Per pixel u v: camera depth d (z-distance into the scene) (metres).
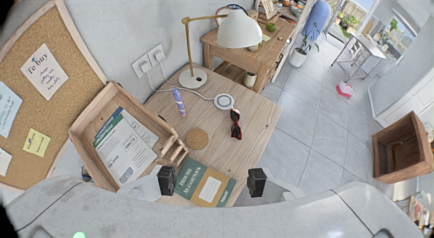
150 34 0.466
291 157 1.299
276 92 1.707
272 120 0.642
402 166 0.909
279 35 0.860
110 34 0.314
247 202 1.068
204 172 0.491
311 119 1.549
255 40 0.347
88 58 0.276
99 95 0.355
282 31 0.907
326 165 1.261
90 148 0.314
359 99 1.885
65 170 0.305
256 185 0.085
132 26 0.371
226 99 0.668
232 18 0.324
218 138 0.579
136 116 0.388
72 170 0.343
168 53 0.629
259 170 0.095
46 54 0.139
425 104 0.650
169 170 0.088
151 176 0.077
